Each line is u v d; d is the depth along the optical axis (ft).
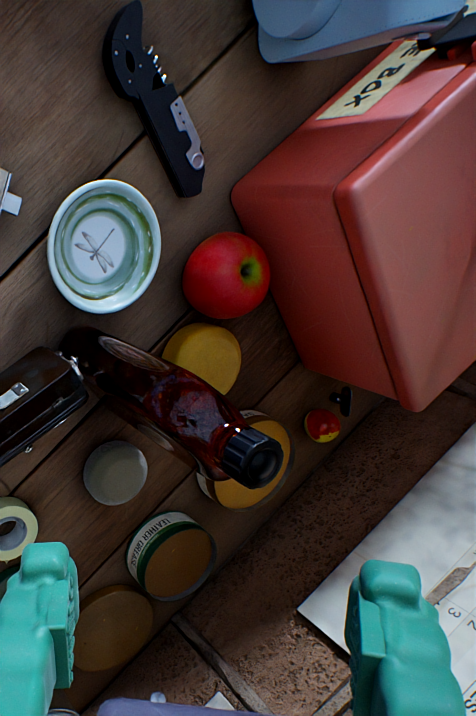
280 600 1.975
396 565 0.535
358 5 1.176
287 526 2.137
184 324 1.680
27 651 0.487
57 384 1.319
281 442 1.923
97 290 1.483
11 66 1.230
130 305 1.578
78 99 1.313
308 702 1.722
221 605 2.104
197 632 2.088
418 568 1.738
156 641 2.180
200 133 1.470
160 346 1.674
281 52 1.382
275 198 1.414
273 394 1.946
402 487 1.954
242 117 1.502
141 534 1.881
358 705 0.476
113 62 1.269
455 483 1.826
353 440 2.189
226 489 1.899
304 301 1.637
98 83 1.317
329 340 1.683
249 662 1.909
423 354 1.491
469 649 1.534
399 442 2.064
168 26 1.334
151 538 1.842
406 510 1.870
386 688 0.432
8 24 1.197
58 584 0.579
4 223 1.350
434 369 1.535
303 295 1.619
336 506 2.063
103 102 1.338
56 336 1.520
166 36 1.341
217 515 2.062
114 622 1.992
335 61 1.553
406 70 1.420
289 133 1.579
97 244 1.439
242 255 1.440
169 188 1.493
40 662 0.478
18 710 0.422
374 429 2.162
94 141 1.364
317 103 1.580
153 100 1.339
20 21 1.204
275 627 1.927
